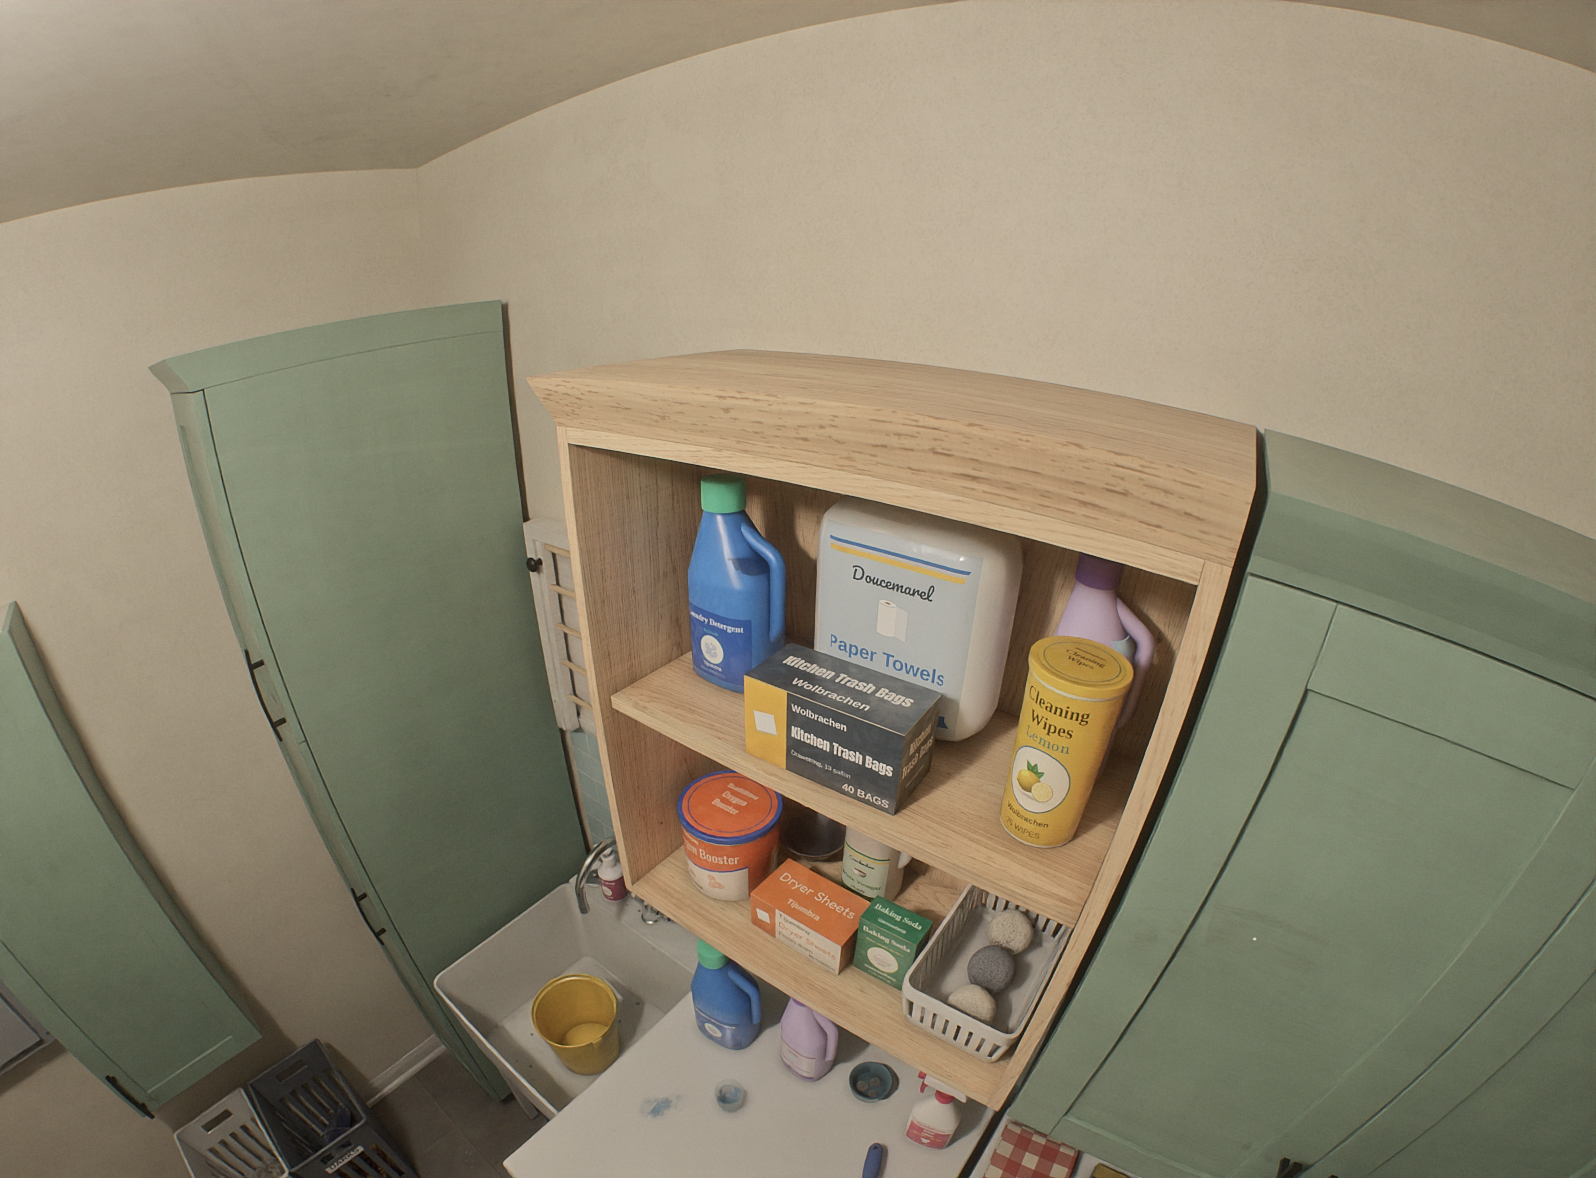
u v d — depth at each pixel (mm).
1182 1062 570
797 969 963
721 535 859
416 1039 2009
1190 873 488
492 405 1246
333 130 813
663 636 980
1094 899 556
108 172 604
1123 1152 662
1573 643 244
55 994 834
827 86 685
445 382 1144
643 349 1047
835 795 758
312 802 1393
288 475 955
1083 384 687
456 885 1529
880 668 816
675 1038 1294
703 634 923
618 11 583
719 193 842
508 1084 1779
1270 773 427
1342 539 318
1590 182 265
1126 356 645
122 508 967
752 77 729
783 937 999
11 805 750
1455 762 334
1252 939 479
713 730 861
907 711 711
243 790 1354
